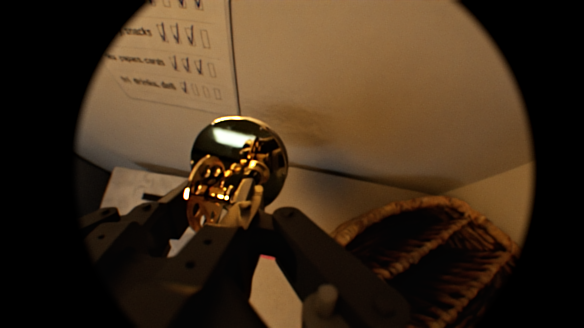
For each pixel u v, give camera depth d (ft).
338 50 0.589
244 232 0.199
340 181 1.463
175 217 0.278
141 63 0.676
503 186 1.134
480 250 0.960
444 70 0.573
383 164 1.332
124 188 1.782
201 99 0.893
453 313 0.613
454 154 1.058
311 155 1.353
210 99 0.888
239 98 0.876
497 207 1.153
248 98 0.871
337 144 1.166
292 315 1.065
